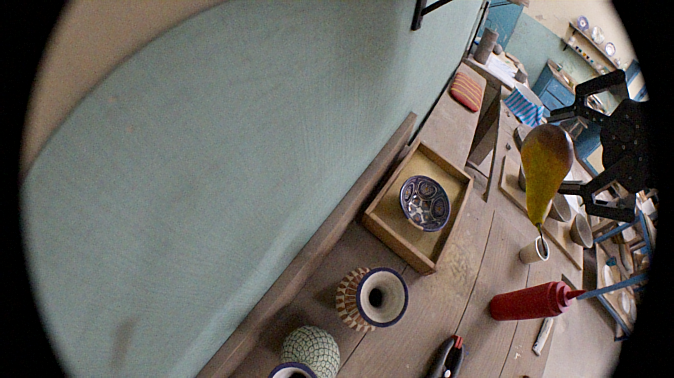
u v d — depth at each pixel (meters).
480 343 0.272
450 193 0.399
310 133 0.147
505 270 0.340
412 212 0.365
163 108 0.052
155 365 0.095
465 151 0.662
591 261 1.010
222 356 0.194
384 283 0.195
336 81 0.137
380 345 0.288
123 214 0.052
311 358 0.196
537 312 0.187
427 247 0.341
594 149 1.402
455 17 0.348
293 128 0.127
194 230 0.093
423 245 0.344
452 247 0.374
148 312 0.078
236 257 0.144
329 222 0.296
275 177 0.138
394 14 0.144
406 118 0.417
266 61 0.081
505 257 0.355
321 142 0.168
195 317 0.126
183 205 0.080
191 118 0.064
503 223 0.398
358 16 0.111
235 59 0.067
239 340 0.208
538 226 0.143
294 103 0.114
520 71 0.940
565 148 0.119
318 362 0.196
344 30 0.110
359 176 0.336
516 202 0.513
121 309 0.059
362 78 0.166
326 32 0.099
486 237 0.382
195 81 0.058
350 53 0.130
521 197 0.515
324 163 0.195
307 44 0.094
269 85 0.091
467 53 1.027
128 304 0.063
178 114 0.059
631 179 0.054
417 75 0.319
